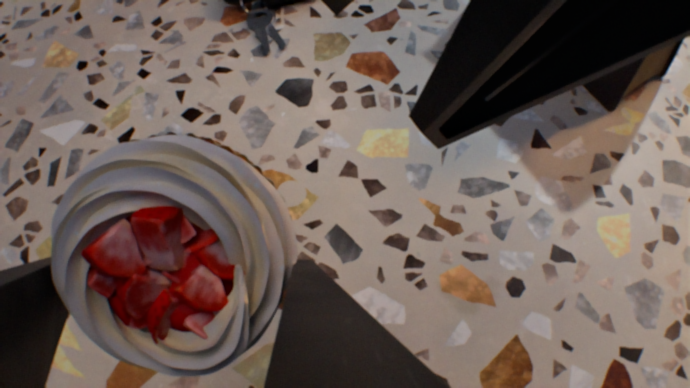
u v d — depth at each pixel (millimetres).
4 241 300
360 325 92
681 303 278
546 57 107
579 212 311
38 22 408
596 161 331
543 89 106
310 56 378
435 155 333
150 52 383
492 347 269
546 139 340
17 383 112
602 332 271
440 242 301
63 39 394
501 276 290
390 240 302
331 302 106
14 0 427
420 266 294
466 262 295
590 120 349
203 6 409
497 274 291
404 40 387
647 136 342
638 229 304
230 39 388
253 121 347
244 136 340
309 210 312
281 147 336
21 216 309
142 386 258
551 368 262
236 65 374
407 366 73
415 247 300
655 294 282
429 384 67
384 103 355
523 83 108
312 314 98
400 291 286
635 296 282
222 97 358
